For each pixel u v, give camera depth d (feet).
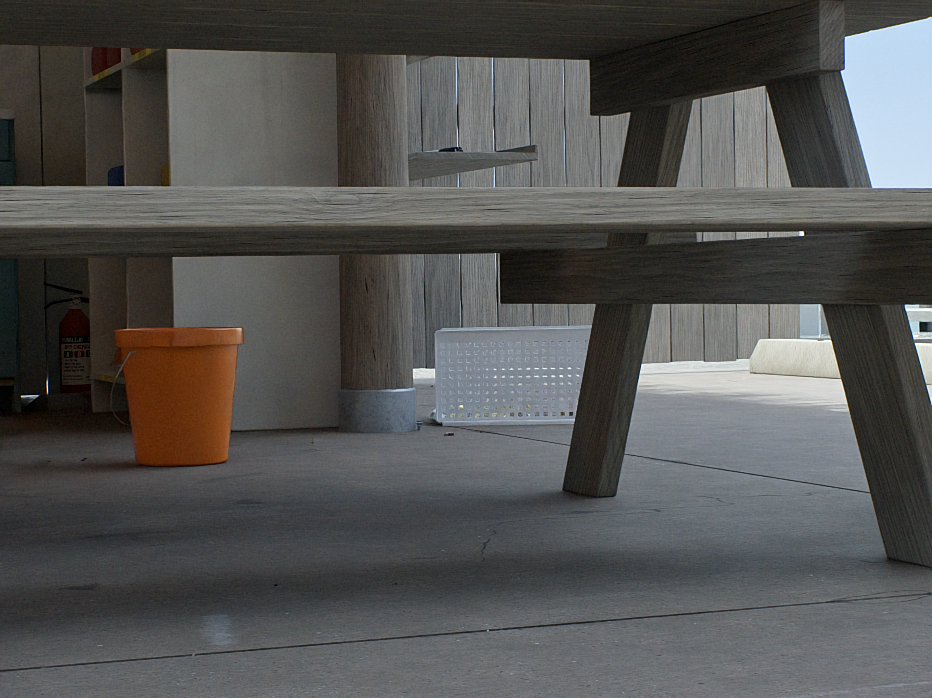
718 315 26.460
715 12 8.938
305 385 17.063
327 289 17.114
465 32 9.498
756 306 26.659
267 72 16.884
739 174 26.524
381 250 10.757
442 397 17.103
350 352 16.443
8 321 20.084
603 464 10.986
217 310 16.775
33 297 22.154
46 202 6.073
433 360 25.049
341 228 6.620
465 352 17.084
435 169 18.665
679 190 6.835
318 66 17.042
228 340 13.521
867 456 8.550
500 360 18.029
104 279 19.924
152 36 9.451
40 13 8.596
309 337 17.066
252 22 9.001
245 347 16.868
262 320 16.915
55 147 22.204
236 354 13.719
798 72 8.744
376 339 16.359
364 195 6.433
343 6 8.544
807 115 8.922
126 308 20.009
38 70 22.119
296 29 9.269
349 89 16.366
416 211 6.497
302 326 17.042
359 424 16.394
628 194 6.767
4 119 20.005
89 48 19.821
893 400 8.357
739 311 26.569
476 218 6.572
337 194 6.401
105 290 19.930
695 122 26.278
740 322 26.578
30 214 6.057
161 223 6.200
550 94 25.535
